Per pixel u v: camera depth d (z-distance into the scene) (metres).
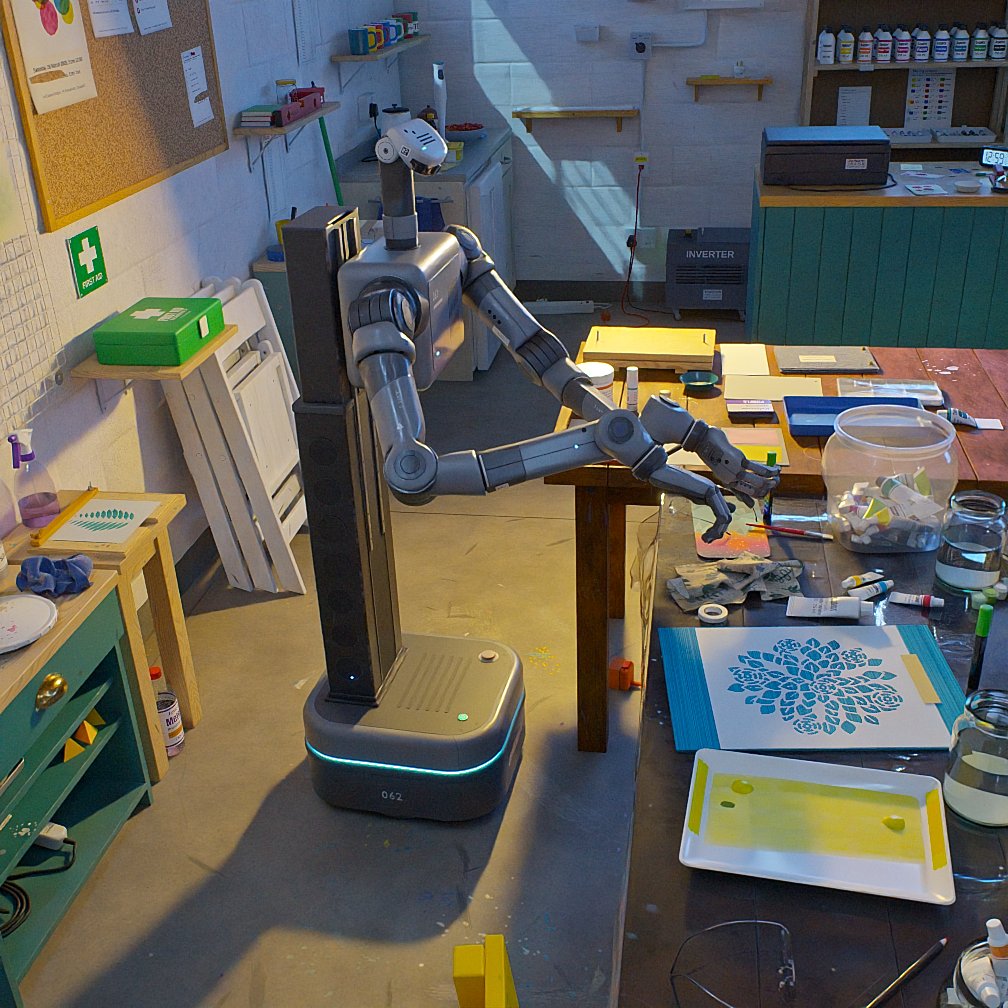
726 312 5.859
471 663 2.691
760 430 2.499
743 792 1.499
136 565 2.590
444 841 2.523
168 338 2.772
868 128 4.107
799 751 1.584
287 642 3.257
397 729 2.478
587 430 1.904
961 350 2.920
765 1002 1.219
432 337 2.136
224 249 3.709
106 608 2.381
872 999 1.217
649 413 2.102
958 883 1.358
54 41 2.671
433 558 3.664
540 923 2.306
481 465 1.890
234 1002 2.160
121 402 3.083
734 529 2.159
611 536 3.189
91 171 2.857
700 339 2.911
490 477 1.896
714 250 5.536
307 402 2.272
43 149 2.646
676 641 1.826
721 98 5.549
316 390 2.255
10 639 2.118
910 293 3.960
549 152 5.789
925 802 1.469
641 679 3.038
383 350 1.950
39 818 2.249
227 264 3.736
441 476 1.886
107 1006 2.162
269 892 2.406
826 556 2.064
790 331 4.085
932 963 1.256
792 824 1.446
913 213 3.845
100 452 2.986
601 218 5.899
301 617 3.374
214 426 3.272
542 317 5.891
